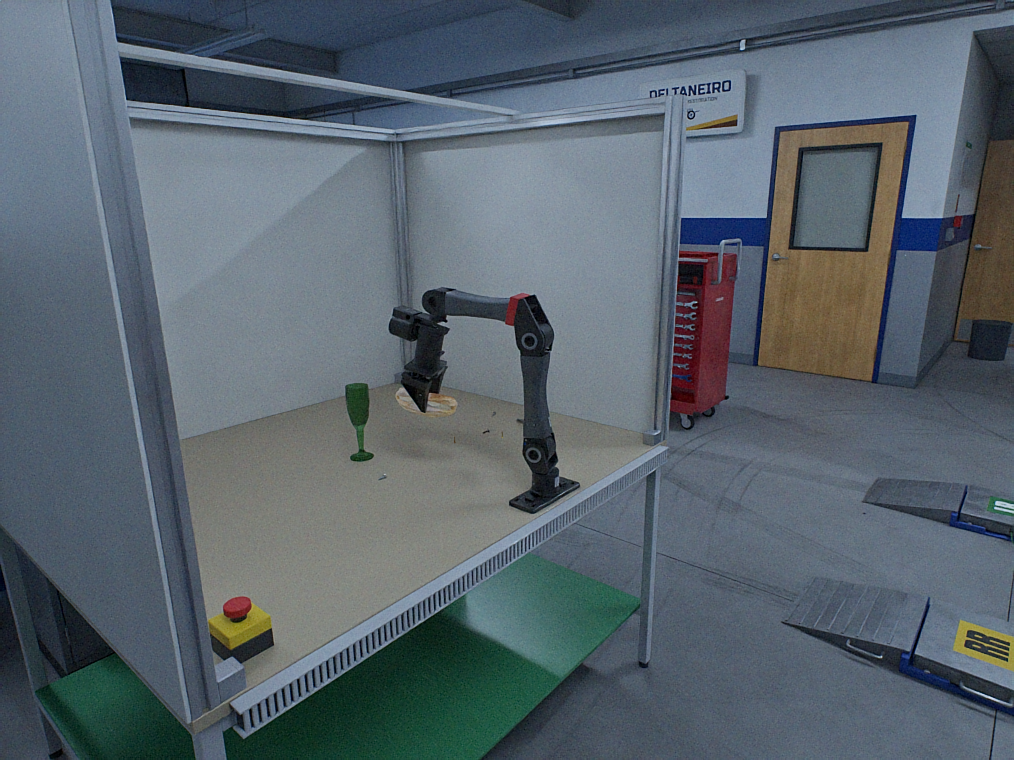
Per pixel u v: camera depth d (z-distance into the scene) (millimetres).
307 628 1046
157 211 1760
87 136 660
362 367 2387
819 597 2407
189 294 1862
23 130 773
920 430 4220
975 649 2039
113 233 692
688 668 2067
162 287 1802
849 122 5062
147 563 818
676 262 1741
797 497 3269
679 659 2109
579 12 6336
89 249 717
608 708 1906
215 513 1446
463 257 2250
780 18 5227
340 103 8741
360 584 1167
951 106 4648
